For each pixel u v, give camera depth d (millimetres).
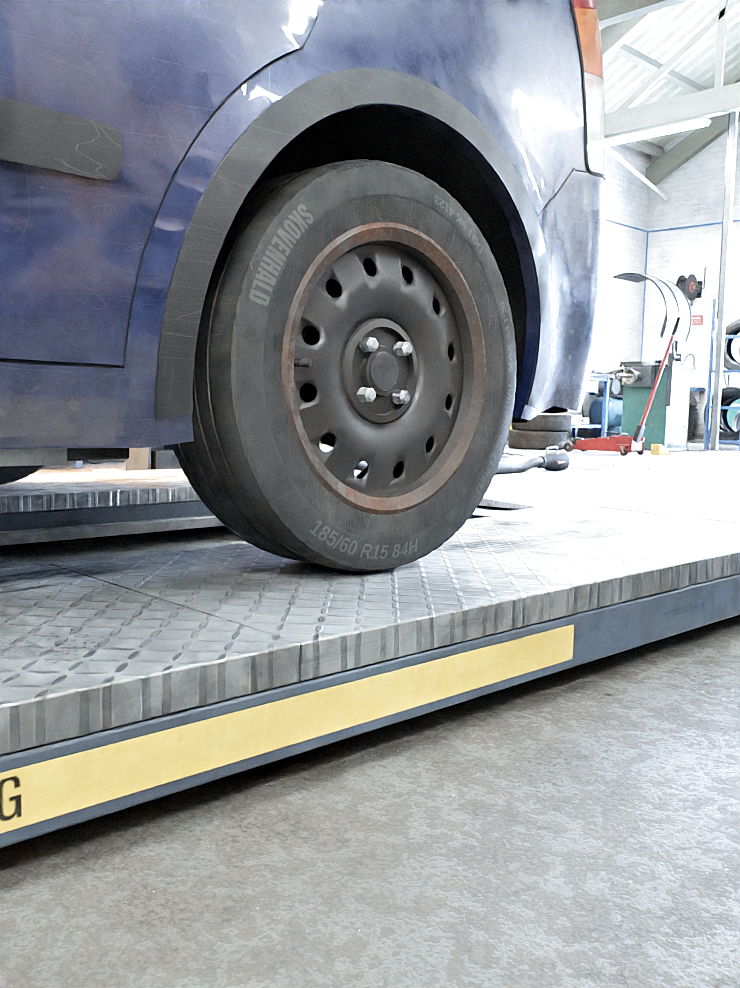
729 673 1456
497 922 736
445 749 1103
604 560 1525
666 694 1339
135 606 1102
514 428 9124
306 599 1165
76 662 864
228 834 874
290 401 1198
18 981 647
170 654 899
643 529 1934
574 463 6786
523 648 1227
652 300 13606
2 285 928
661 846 872
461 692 1144
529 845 867
